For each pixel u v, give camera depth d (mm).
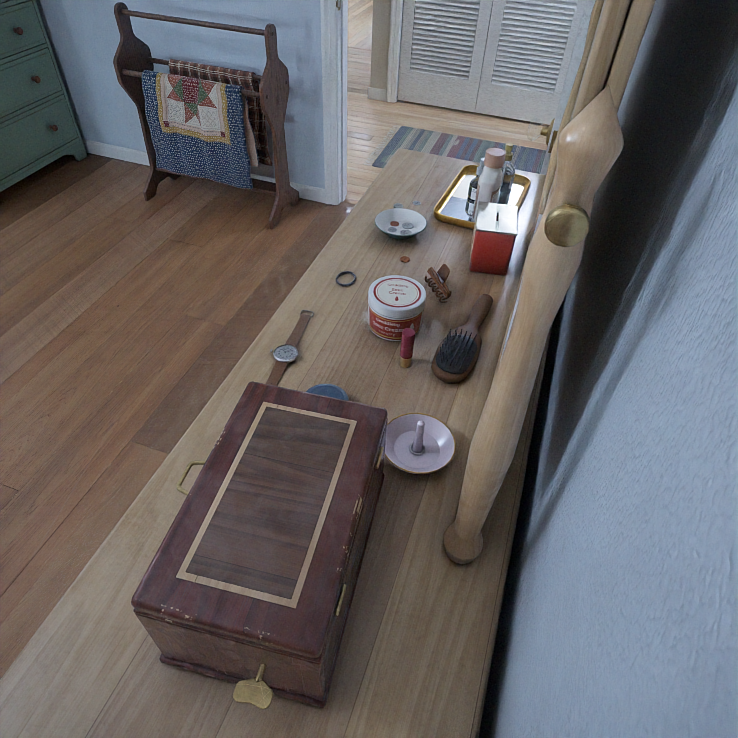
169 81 2440
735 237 268
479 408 832
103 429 1846
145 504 700
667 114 528
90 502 1654
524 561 659
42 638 585
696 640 200
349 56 4708
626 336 445
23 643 1374
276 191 2711
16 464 1737
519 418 474
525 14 3417
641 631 252
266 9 2405
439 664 580
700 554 215
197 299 2344
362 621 608
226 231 2723
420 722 543
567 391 687
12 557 1526
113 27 2700
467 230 1187
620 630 279
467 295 1027
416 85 3892
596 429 462
